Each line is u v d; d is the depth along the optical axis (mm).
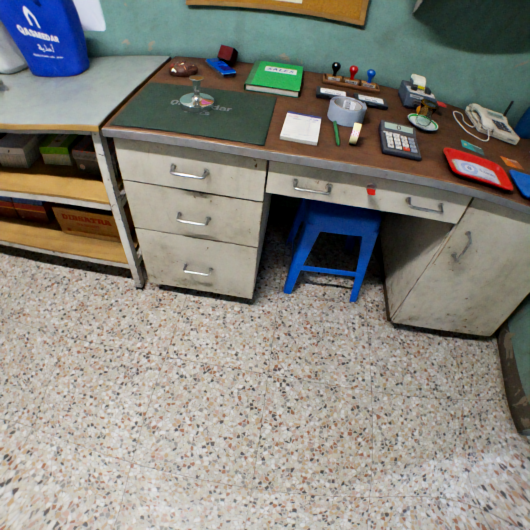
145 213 1133
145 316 1414
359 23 1084
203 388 1242
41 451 1011
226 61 1236
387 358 1384
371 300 1571
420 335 1469
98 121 907
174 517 942
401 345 1429
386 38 1123
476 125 1130
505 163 1000
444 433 1182
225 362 1314
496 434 1172
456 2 1006
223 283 1361
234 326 1419
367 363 1362
